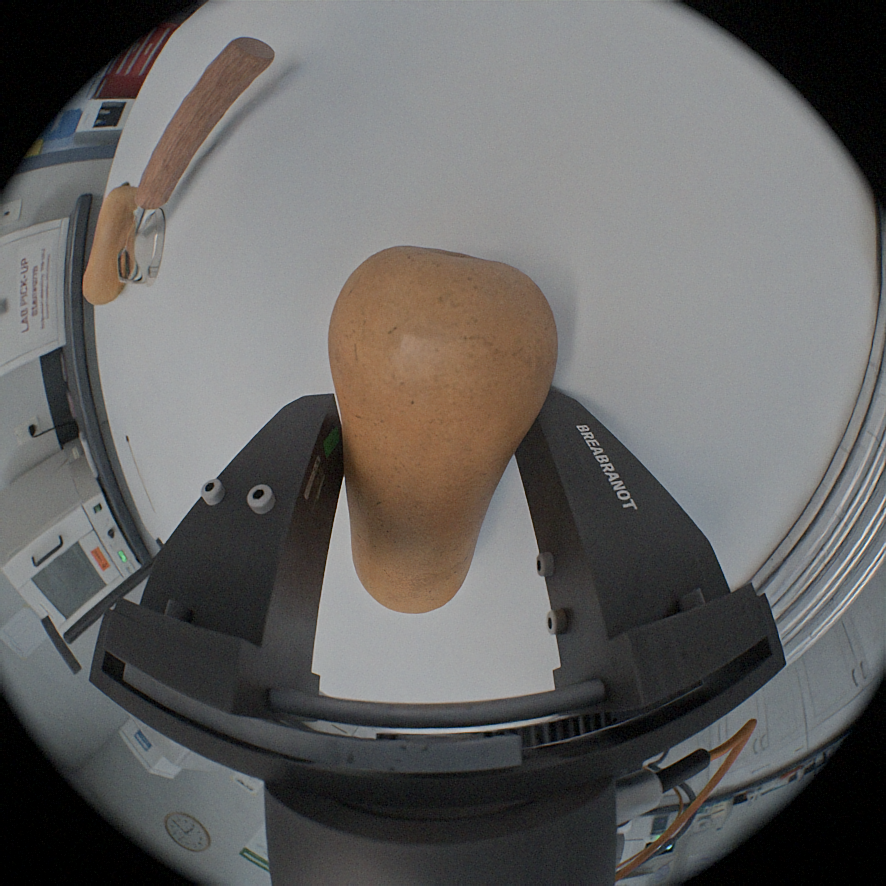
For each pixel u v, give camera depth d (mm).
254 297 134
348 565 188
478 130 72
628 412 95
